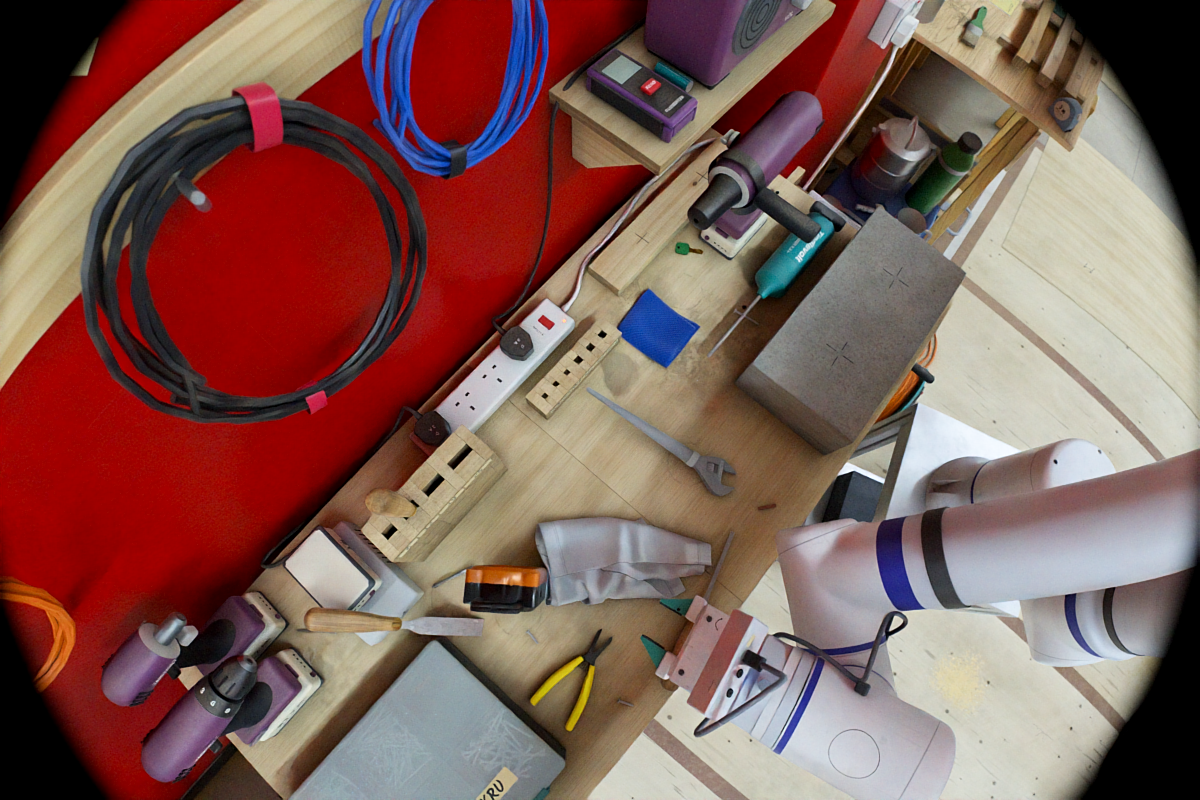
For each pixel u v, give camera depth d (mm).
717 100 616
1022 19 1206
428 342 800
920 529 512
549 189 748
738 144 729
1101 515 391
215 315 451
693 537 833
